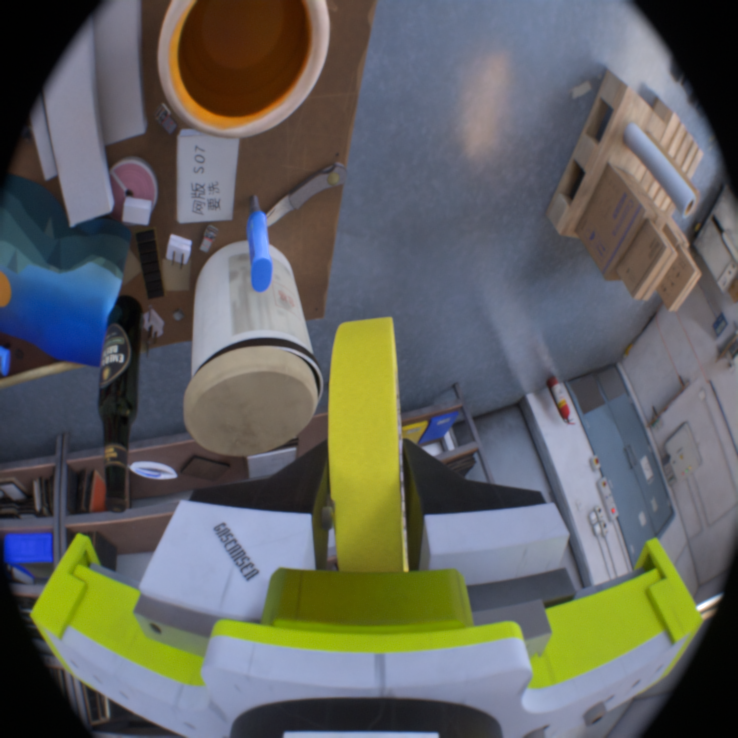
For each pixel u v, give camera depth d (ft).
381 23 2.832
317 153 1.248
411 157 4.177
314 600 0.168
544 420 11.397
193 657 0.196
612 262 4.711
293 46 0.864
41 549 4.126
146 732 4.012
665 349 11.608
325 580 0.179
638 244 4.240
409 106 3.646
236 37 0.812
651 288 4.514
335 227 1.531
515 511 0.276
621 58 3.373
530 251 6.257
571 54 3.359
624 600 0.216
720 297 8.396
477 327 7.544
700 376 9.804
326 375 6.935
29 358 1.222
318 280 1.720
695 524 9.853
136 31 0.627
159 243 1.238
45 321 1.153
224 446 1.348
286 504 0.300
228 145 1.044
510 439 11.114
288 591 0.171
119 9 0.545
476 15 2.908
